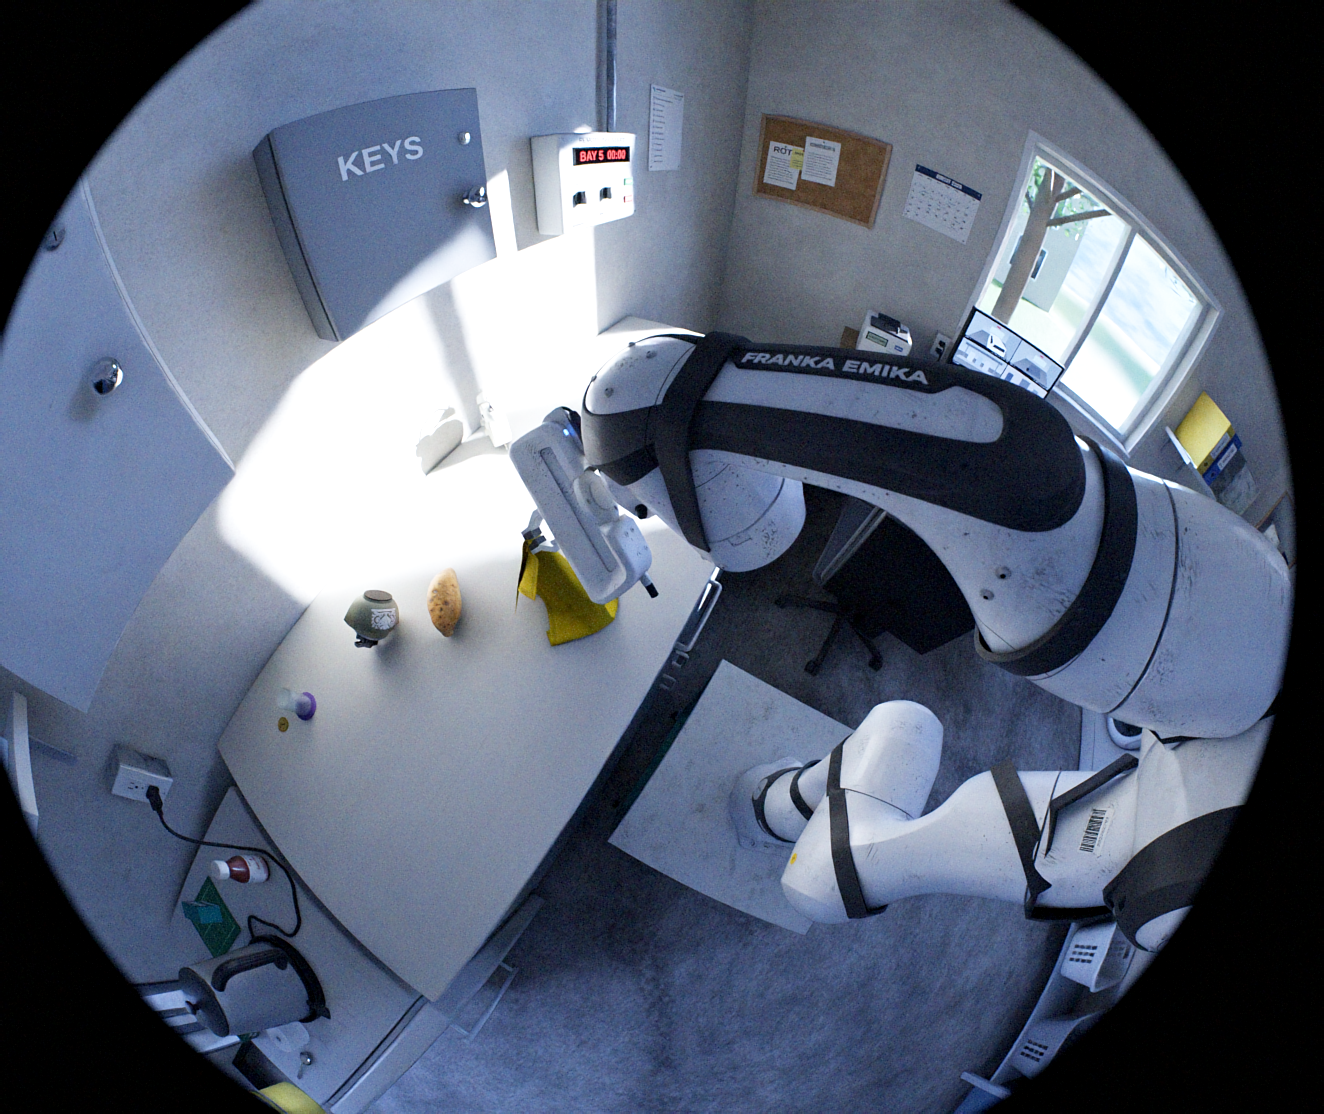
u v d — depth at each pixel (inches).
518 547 24.89
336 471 20.73
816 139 35.83
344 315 13.70
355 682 19.39
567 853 41.12
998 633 4.39
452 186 14.07
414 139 10.33
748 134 40.55
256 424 14.24
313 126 6.03
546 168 19.86
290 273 11.78
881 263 47.90
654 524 26.01
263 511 16.60
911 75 18.03
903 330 47.50
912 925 30.62
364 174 9.79
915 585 31.07
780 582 63.75
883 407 4.43
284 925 10.67
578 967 31.56
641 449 7.26
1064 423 2.88
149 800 7.81
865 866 8.63
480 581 23.48
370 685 19.39
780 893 18.91
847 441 4.61
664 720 51.62
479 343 26.89
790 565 65.60
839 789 11.91
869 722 13.56
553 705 19.53
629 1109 15.11
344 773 16.30
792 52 23.99
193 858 11.43
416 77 8.85
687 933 34.72
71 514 3.64
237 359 11.58
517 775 17.39
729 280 66.35
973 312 39.80
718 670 28.25
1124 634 2.36
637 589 23.39
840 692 53.11
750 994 28.28
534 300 29.46
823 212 45.87
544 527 25.78
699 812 22.58
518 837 15.60
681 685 54.42
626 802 38.85
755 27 21.90
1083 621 2.83
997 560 3.70
